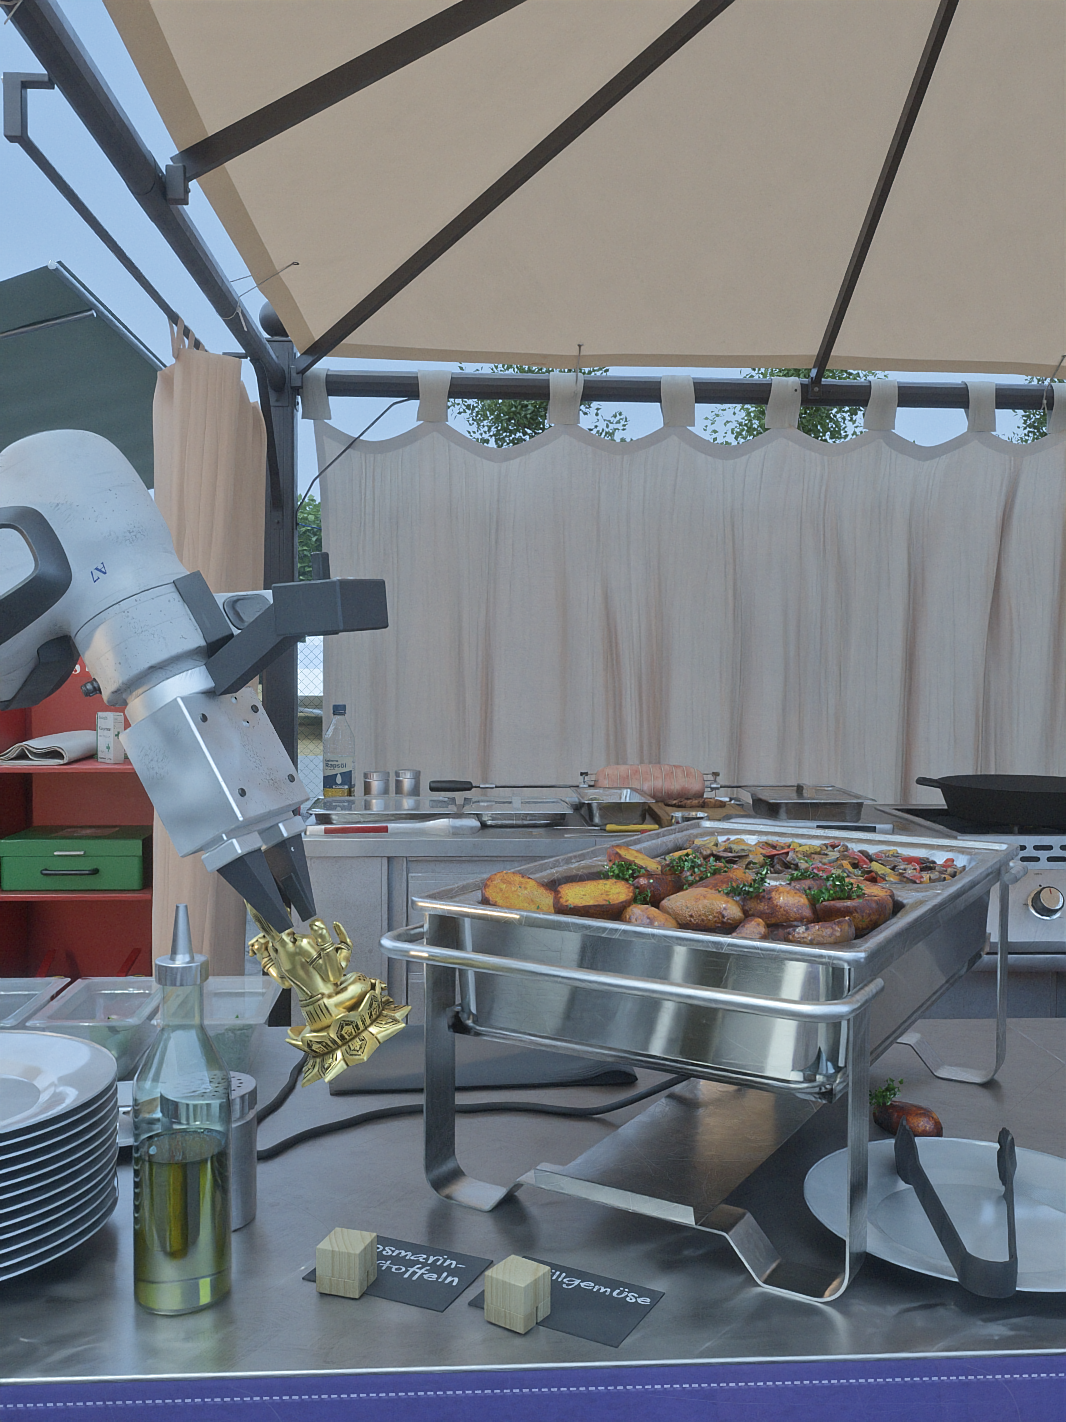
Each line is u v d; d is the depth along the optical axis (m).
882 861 1.190
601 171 2.939
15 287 4.644
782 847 1.300
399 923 2.851
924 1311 0.802
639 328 3.373
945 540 3.718
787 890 0.902
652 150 2.891
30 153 1.687
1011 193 3.020
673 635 3.657
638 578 3.648
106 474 0.815
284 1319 0.787
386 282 3.208
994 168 2.959
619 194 2.991
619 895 0.930
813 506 3.669
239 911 2.834
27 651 0.815
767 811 3.104
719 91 2.764
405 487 3.608
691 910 0.906
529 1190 0.981
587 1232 0.909
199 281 2.453
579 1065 1.253
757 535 3.714
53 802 3.346
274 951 0.834
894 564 3.735
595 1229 0.914
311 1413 0.724
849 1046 0.797
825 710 3.683
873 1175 0.977
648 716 3.661
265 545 3.487
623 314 3.318
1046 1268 0.847
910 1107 1.097
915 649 3.781
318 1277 0.818
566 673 3.645
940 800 3.771
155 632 0.795
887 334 3.439
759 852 1.275
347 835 2.851
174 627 0.800
